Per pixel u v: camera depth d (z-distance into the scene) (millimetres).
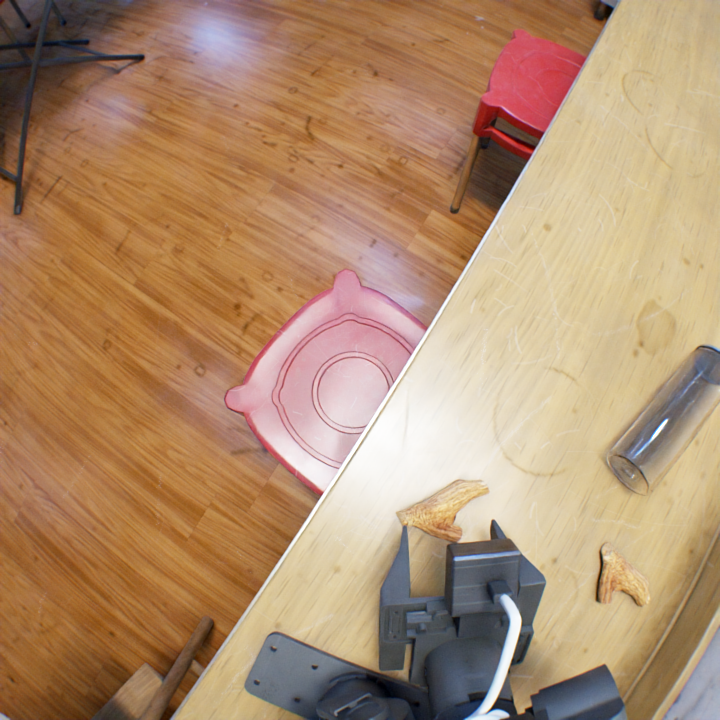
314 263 1310
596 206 499
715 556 403
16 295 1312
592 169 509
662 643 398
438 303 1283
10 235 1359
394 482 443
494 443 448
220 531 1171
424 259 1308
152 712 672
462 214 1336
